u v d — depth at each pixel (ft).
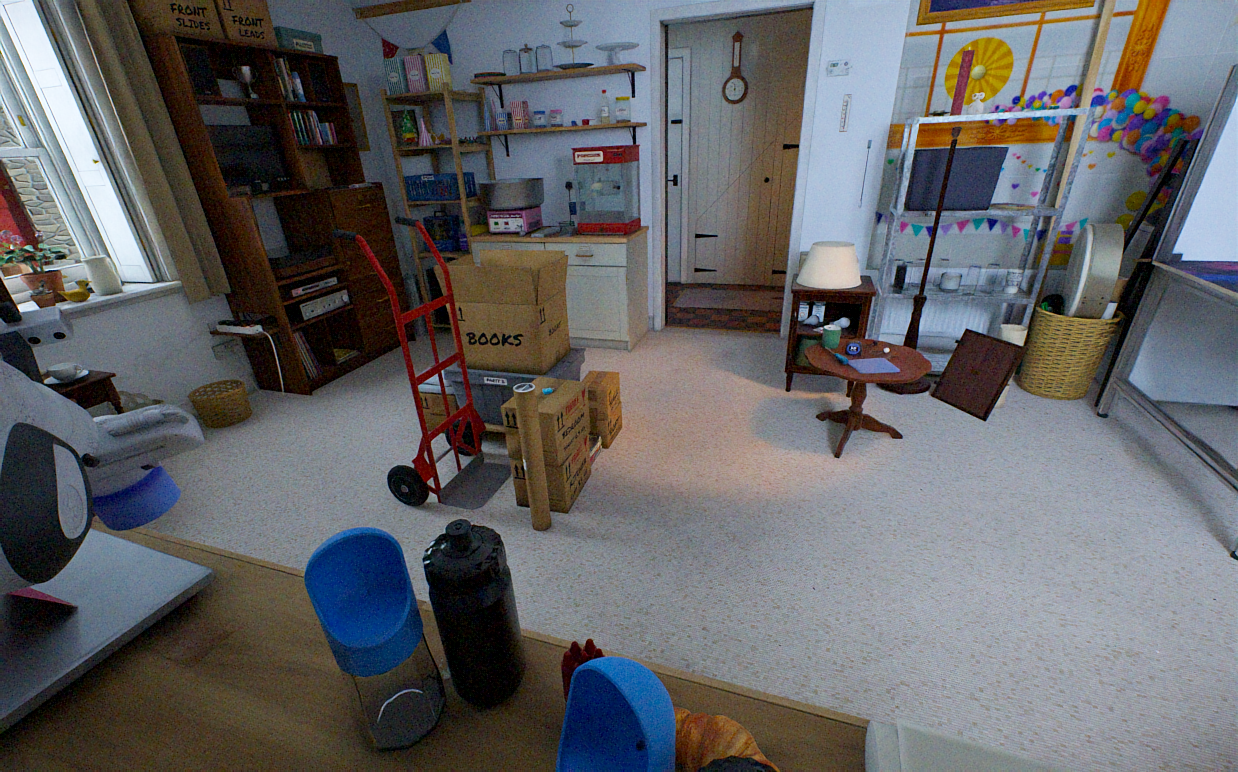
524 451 6.423
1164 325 8.524
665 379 11.112
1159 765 4.098
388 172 14.572
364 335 12.469
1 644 1.886
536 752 1.571
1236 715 4.408
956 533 6.523
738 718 1.634
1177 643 5.030
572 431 7.114
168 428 1.743
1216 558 5.958
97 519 2.723
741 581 5.990
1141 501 6.894
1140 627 5.206
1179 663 4.847
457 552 1.498
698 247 17.707
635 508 7.269
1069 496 7.055
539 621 5.623
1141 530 6.415
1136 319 8.193
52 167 9.086
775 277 17.323
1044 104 9.638
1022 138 9.941
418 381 6.832
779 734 1.584
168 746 1.641
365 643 1.397
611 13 11.225
